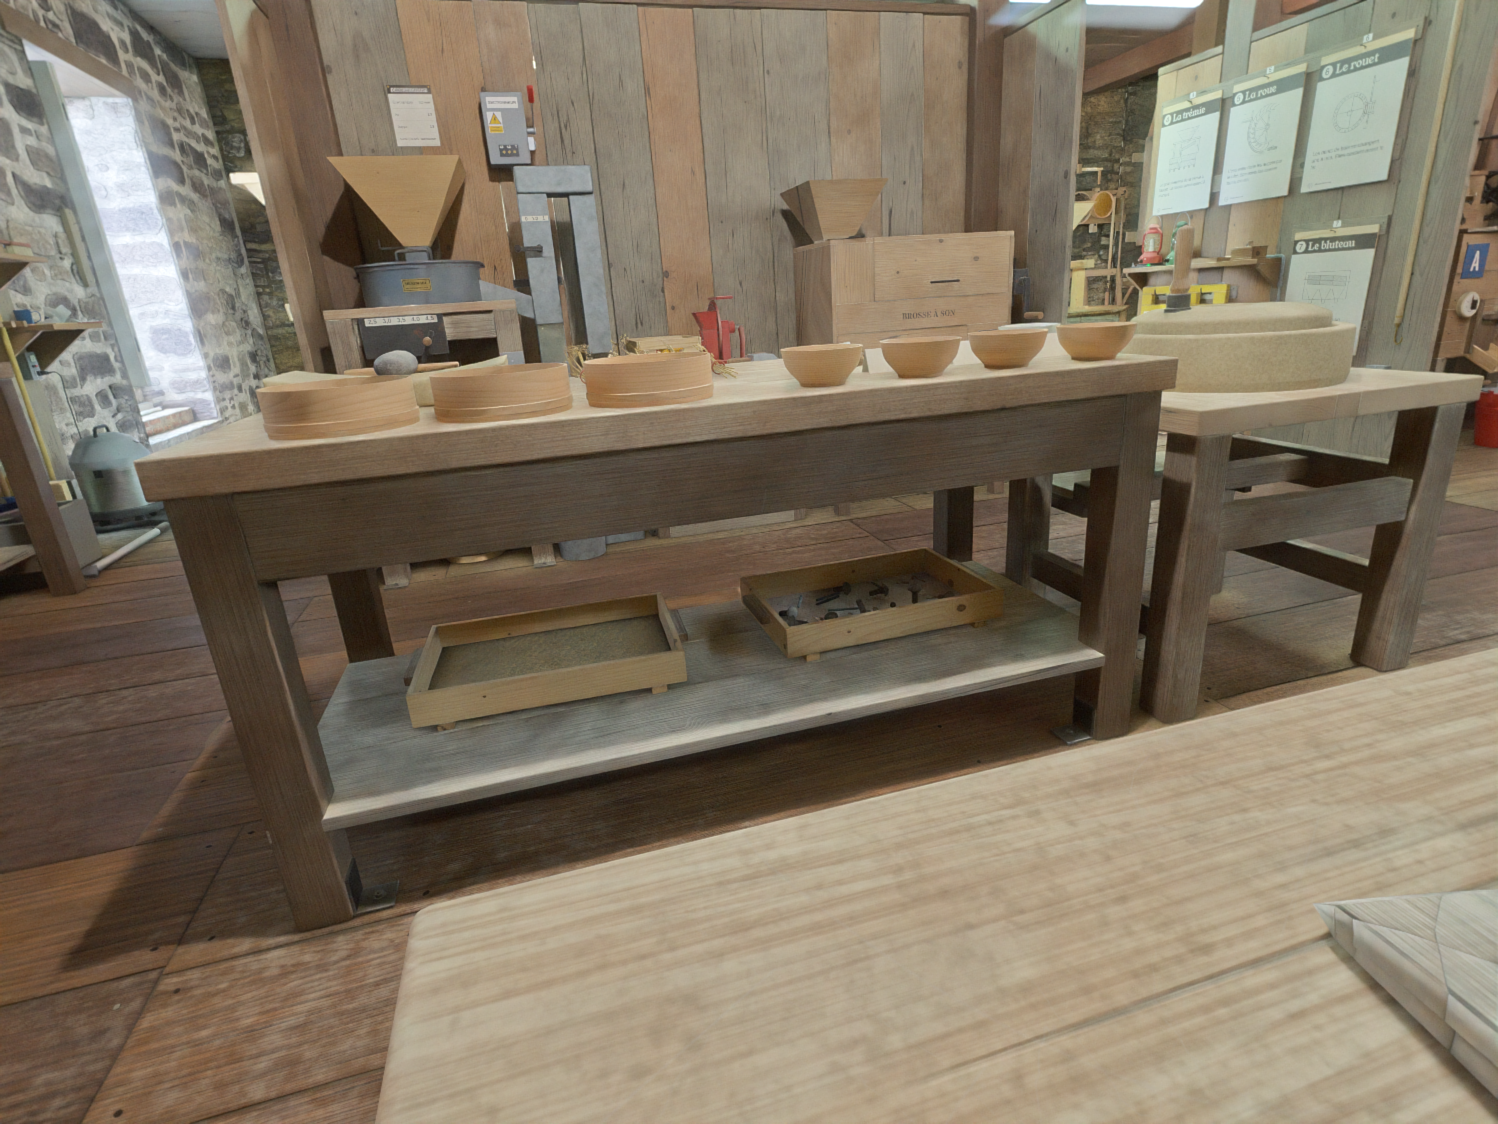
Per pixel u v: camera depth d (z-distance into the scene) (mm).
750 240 3366
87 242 4737
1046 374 1295
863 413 1222
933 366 1285
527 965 131
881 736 1667
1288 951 124
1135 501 1446
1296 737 180
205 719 1937
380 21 2787
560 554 3056
